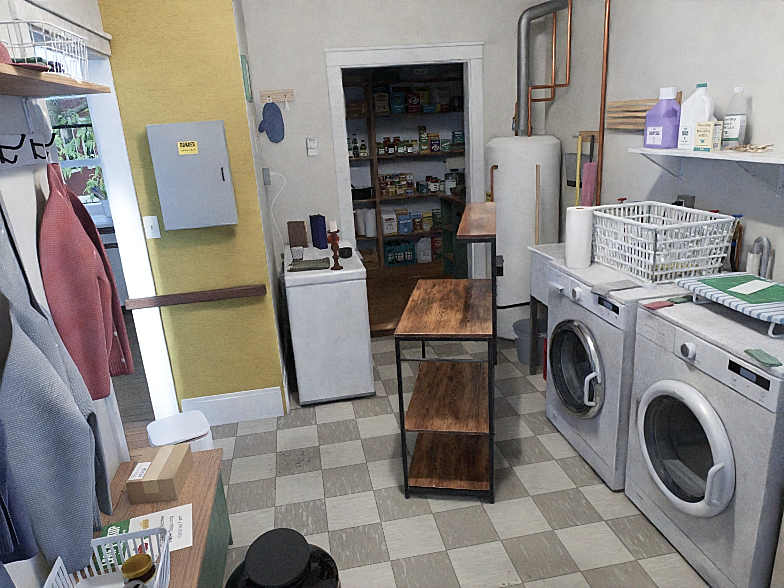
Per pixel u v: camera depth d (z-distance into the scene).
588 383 2.451
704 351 1.872
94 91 1.723
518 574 2.118
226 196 2.880
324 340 3.350
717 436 1.813
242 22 3.461
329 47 3.841
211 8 2.715
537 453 2.852
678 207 2.661
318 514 2.515
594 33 3.458
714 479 1.835
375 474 2.771
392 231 6.048
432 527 2.389
